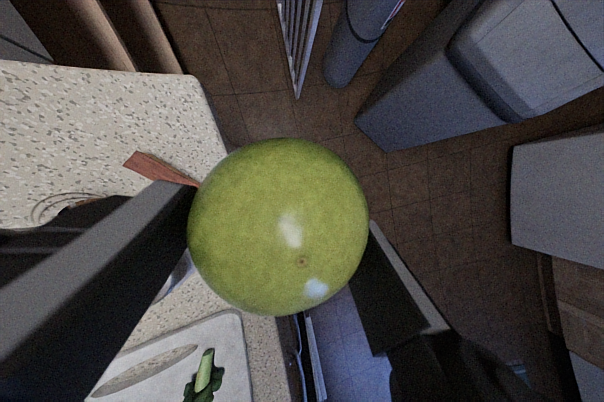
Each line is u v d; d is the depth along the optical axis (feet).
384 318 0.168
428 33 2.715
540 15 1.670
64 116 0.648
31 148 0.650
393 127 3.166
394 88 2.575
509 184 4.868
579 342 5.202
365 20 2.364
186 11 3.081
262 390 0.949
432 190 4.526
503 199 4.921
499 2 1.668
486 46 1.788
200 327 0.806
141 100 0.666
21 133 0.643
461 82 2.064
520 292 5.493
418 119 2.726
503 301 5.459
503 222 5.046
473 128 2.434
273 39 3.320
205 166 0.726
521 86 1.915
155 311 0.788
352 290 0.214
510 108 2.069
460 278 5.130
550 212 4.332
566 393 6.085
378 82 3.742
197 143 0.709
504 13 1.680
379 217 4.377
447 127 2.596
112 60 1.682
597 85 1.870
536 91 1.926
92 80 0.645
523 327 5.677
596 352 5.076
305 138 3.677
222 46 3.200
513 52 1.791
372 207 4.290
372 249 0.193
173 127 0.690
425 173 4.405
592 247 4.098
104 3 2.532
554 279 5.070
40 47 1.090
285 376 0.971
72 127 0.654
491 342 5.591
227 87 3.283
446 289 5.110
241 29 3.220
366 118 3.389
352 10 2.407
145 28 2.601
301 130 3.635
